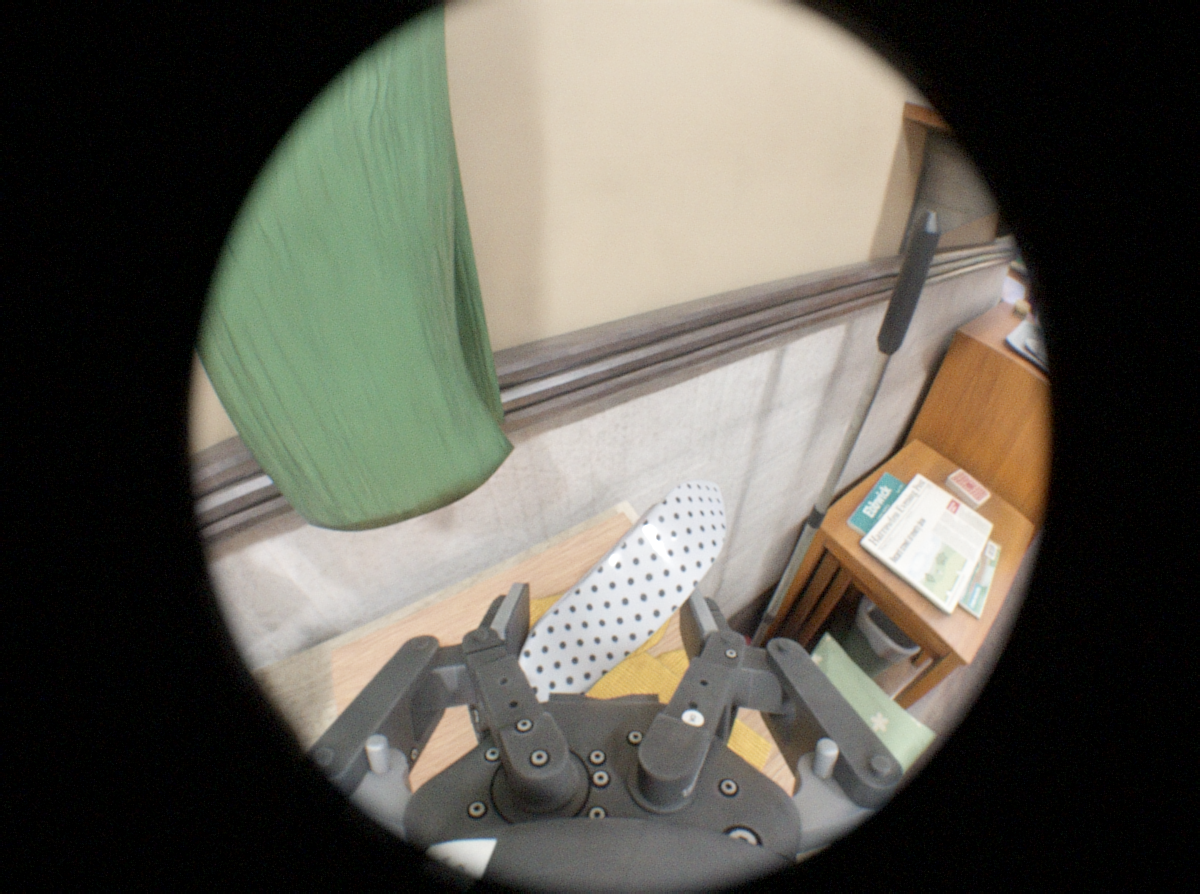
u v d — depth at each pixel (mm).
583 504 424
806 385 564
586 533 385
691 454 490
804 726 93
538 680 139
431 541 336
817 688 99
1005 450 759
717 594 821
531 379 292
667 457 465
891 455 1079
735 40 249
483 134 207
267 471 162
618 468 425
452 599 330
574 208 259
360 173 117
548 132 225
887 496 779
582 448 380
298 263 120
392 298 143
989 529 687
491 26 178
